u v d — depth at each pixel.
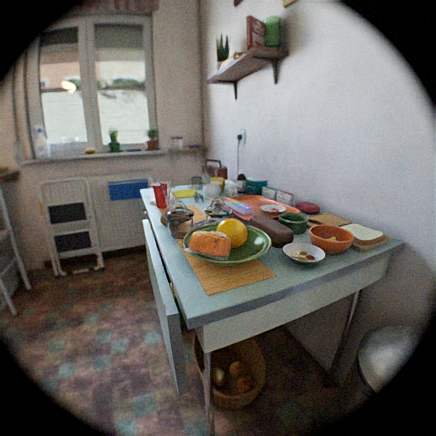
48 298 1.434
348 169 0.723
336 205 0.792
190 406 0.797
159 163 1.954
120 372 0.939
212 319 0.366
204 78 1.817
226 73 1.159
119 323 1.245
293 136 0.952
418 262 0.533
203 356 0.480
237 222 0.526
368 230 0.598
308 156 0.889
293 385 0.863
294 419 0.716
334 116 0.739
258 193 1.095
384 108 0.568
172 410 0.779
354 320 0.708
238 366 0.900
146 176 1.783
